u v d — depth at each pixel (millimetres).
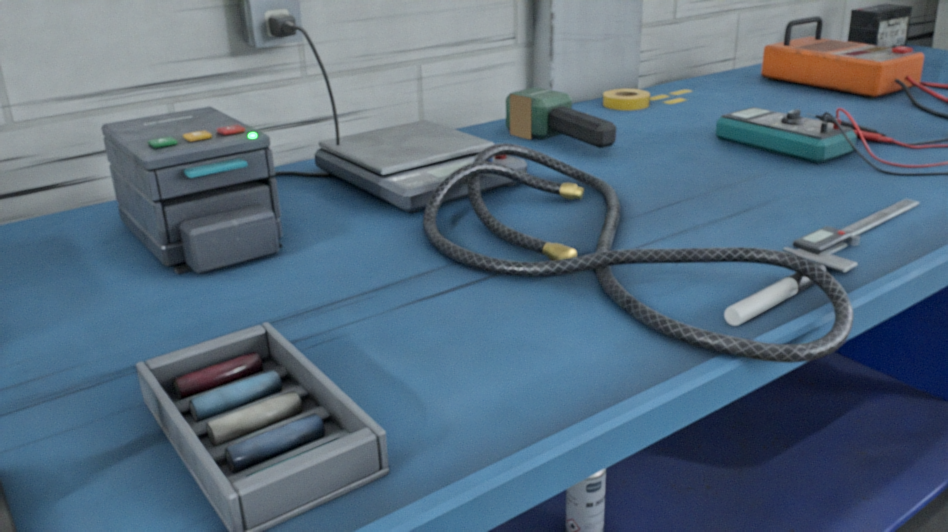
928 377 1512
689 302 759
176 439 563
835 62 1465
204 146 836
